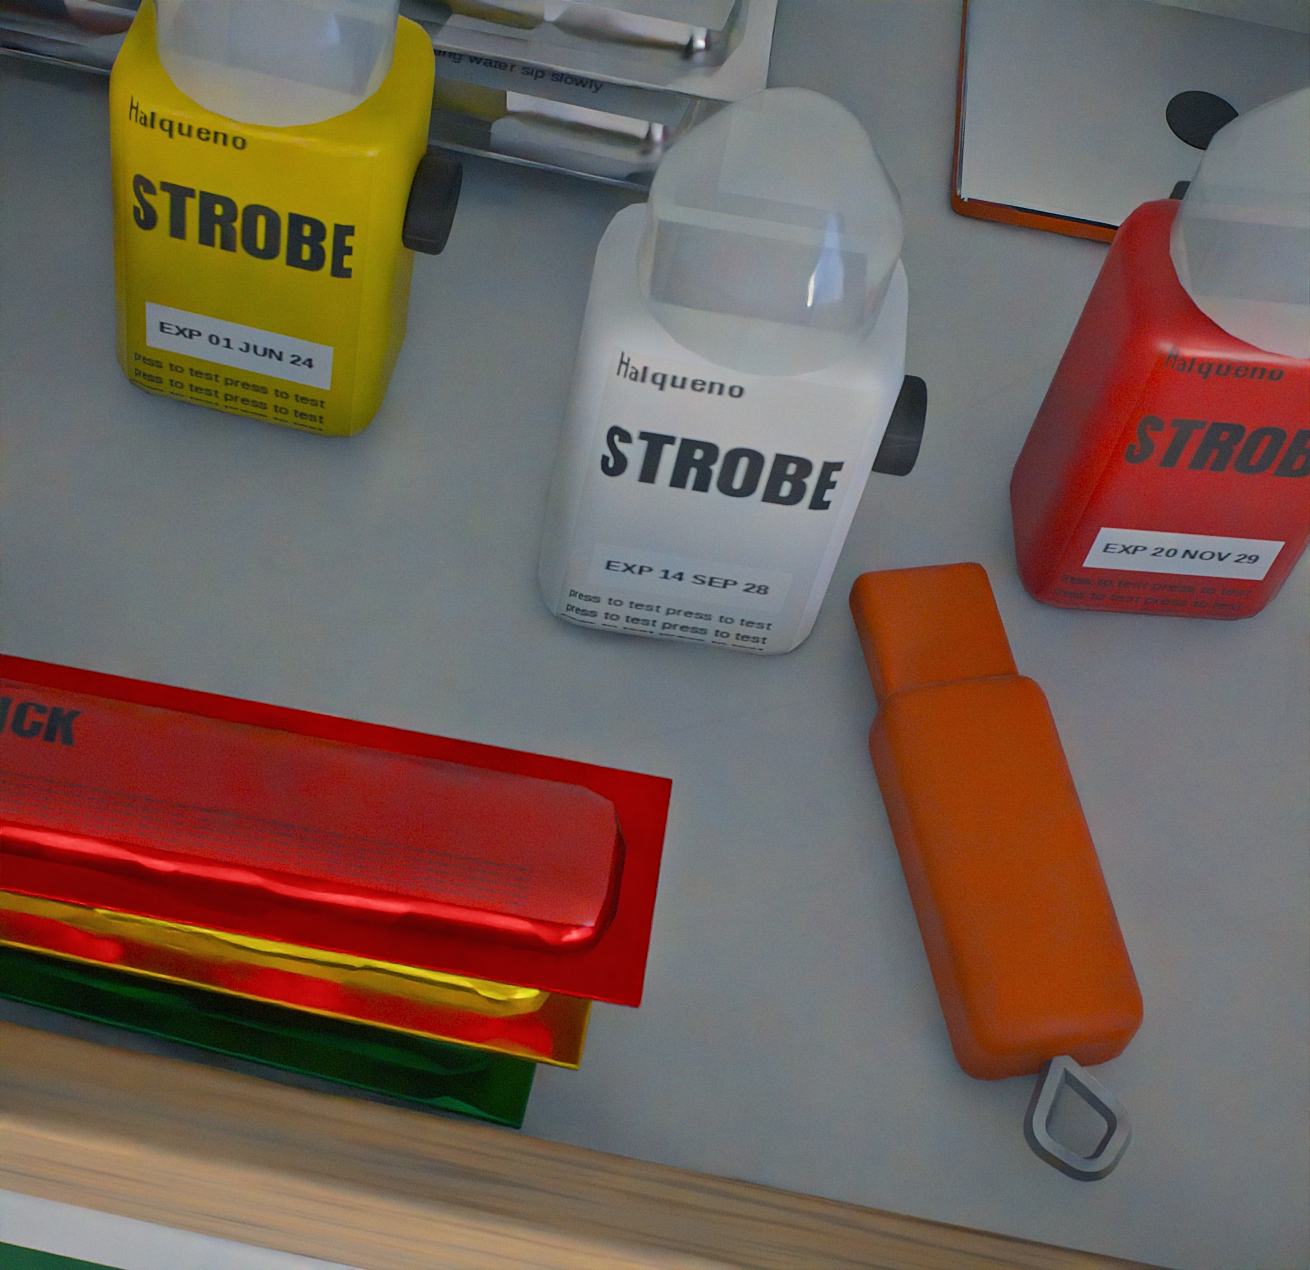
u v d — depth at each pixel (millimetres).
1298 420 318
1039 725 331
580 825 287
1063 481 336
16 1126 278
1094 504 334
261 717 295
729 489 313
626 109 373
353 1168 280
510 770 296
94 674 294
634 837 293
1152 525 337
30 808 279
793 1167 311
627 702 341
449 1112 302
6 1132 279
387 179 311
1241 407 316
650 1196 284
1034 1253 286
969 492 366
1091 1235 312
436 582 346
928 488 366
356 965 292
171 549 343
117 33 372
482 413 362
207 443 353
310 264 322
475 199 381
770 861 332
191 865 281
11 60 383
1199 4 425
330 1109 284
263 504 349
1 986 301
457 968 282
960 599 343
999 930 315
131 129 309
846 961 326
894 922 330
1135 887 337
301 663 337
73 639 334
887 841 336
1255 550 342
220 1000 302
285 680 336
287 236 319
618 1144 310
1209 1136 321
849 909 330
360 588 344
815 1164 312
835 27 410
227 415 356
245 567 344
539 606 347
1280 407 316
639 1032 317
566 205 383
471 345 367
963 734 329
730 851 332
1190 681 355
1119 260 317
